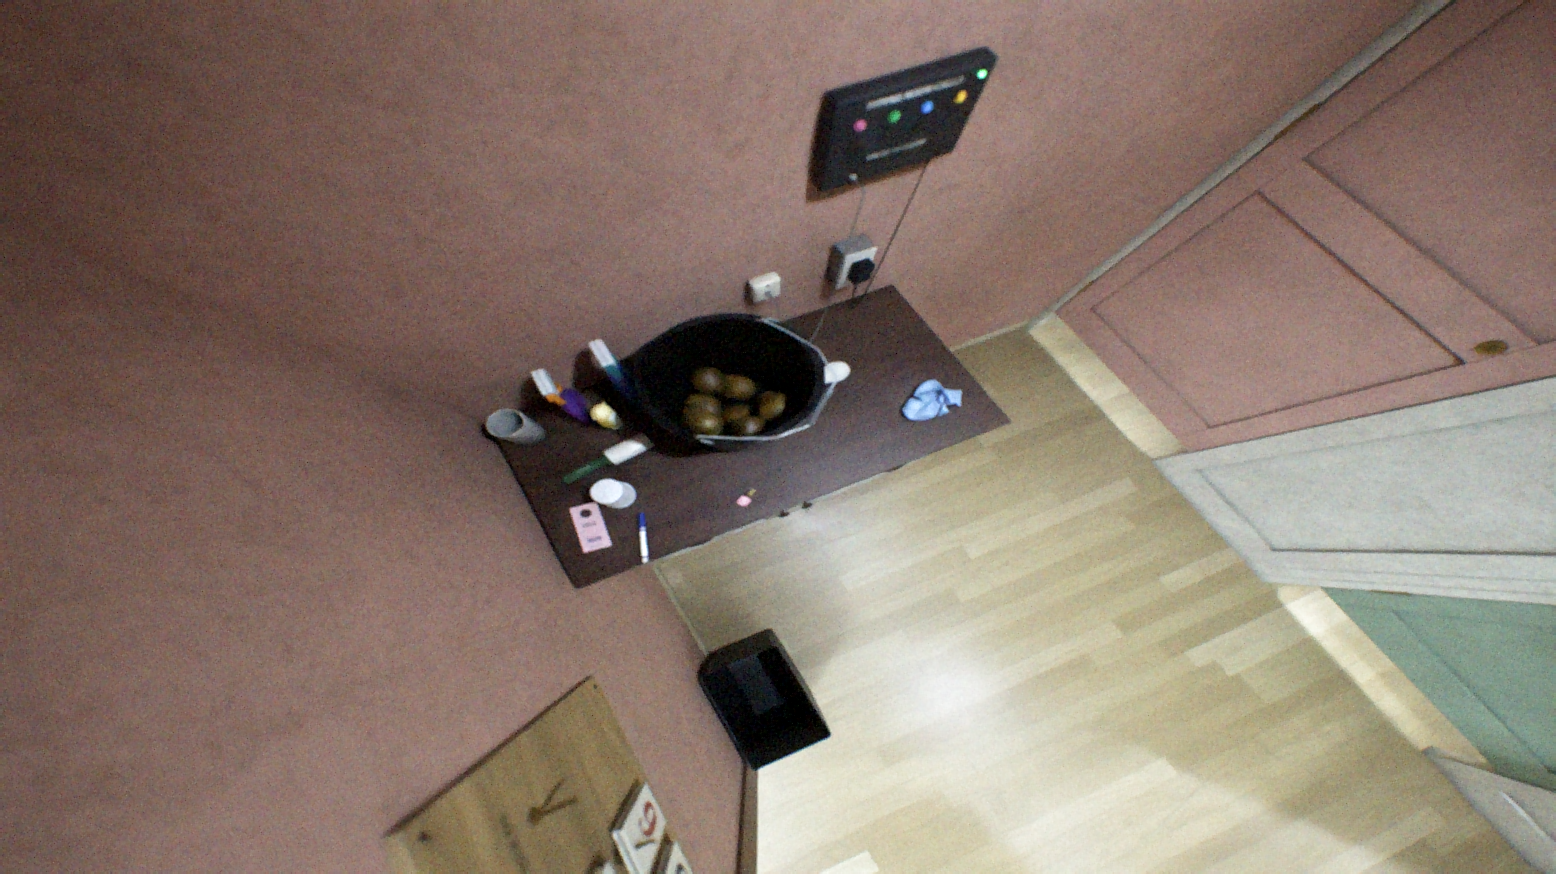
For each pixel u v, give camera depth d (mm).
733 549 1860
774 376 1013
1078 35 639
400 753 434
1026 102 728
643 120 524
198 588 365
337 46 370
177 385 450
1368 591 1524
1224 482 1756
